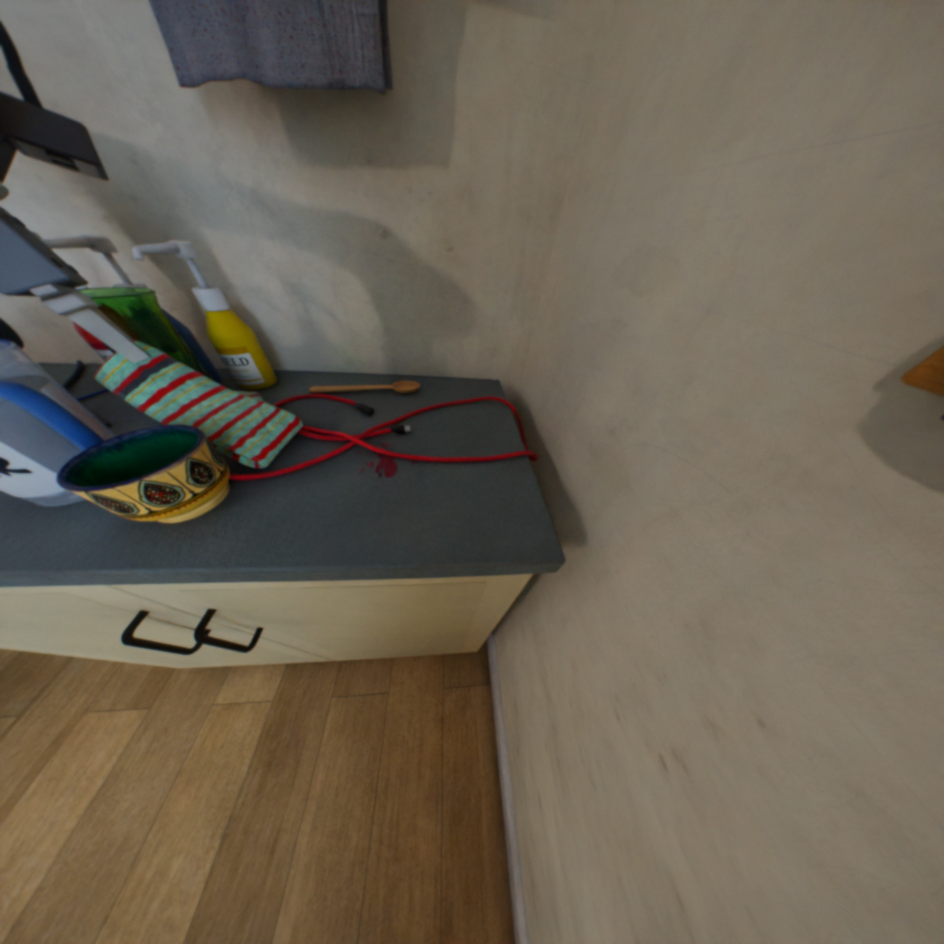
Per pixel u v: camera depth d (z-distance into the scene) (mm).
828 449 101
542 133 297
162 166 288
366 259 377
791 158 109
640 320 207
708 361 151
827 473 101
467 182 324
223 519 220
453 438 349
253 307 409
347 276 391
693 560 161
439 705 762
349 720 715
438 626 468
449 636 557
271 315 420
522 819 502
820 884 97
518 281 415
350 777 633
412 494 265
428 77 261
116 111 255
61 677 705
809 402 106
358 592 295
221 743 651
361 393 425
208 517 219
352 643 545
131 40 226
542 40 248
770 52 114
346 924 483
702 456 156
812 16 100
